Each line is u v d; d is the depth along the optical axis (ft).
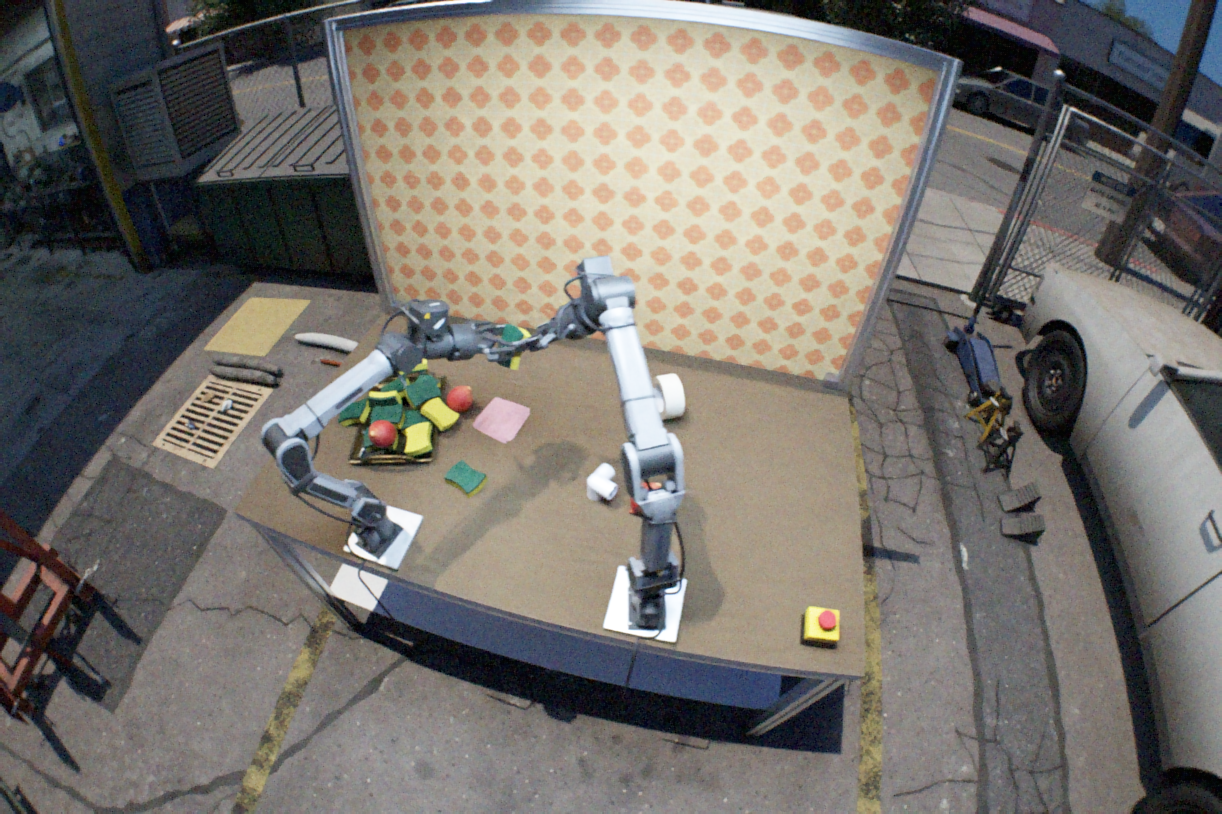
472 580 3.565
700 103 3.623
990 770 4.347
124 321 10.367
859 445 8.163
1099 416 6.460
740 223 4.254
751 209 4.140
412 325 3.142
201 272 11.925
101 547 5.970
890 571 6.506
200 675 4.962
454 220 4.872
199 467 7.332
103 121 9.004
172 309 10.669
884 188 3.682
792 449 4.509
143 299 11.079
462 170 4.469
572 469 4.310
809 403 4.925
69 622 4.952
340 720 4.919
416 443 4.275
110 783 3.576
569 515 3.994
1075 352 7.321
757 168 3.879
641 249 4.665
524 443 4.490
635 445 2.630
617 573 3.654
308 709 4.948
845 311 4.566
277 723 4.750
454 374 5.080
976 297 11.515
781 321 4.828
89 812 3.183
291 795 4.168
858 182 3.717
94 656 4.720
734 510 4.054
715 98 3.567
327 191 9.480
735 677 4.871
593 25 3.355
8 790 2.672
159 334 9.935
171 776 3.931
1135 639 5.168
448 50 3.673
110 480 6.914
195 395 8.520
